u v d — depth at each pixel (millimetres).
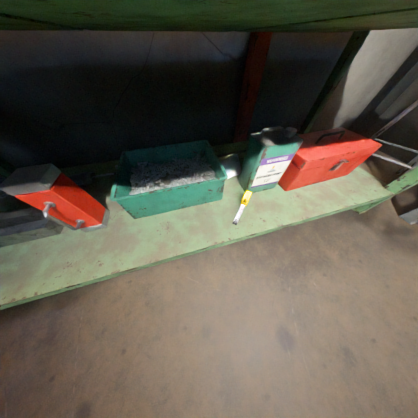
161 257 423
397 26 323
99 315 468
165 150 615
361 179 656
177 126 832
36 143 705
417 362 396
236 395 361
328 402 353
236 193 599
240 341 426
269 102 871
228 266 567
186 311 473
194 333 438
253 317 462
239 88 762
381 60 856
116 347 418
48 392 365
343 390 365
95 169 717
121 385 372
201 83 697
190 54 604
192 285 524
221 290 513
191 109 779
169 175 574
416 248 613
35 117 627
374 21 235
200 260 584
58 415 342
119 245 448
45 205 341
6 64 495
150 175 574
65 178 364
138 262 413
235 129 924
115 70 580
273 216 520
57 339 430
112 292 510
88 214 416
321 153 500
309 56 733
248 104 761
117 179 456
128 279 538
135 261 415
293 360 400
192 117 815
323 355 406
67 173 696
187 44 578
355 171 696
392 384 371
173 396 360
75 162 835
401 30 756
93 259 420
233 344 421
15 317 465
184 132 874
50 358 404
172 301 492
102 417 340
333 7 134
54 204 346
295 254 598
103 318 462
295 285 522
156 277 542
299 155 492
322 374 383
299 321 455
